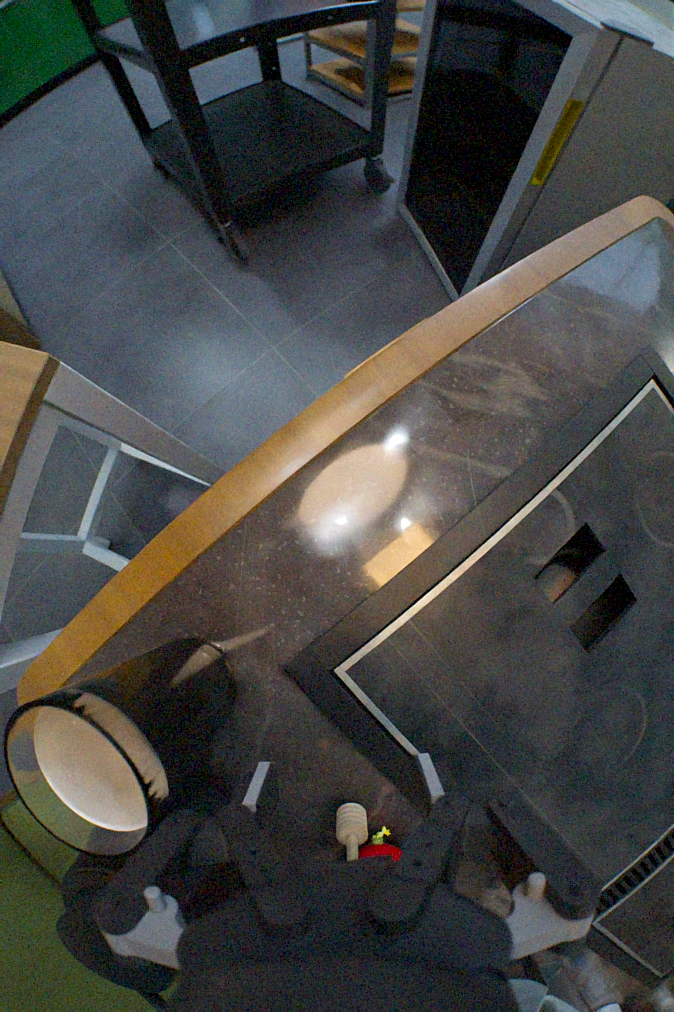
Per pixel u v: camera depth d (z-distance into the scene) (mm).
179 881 94
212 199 773
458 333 247
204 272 1019
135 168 1039
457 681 243
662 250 250
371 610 240
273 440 245
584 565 320
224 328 1012
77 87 1081
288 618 242
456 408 246
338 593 243
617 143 374
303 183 1029
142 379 1009
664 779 238
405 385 246
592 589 244
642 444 247
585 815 238
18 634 989
